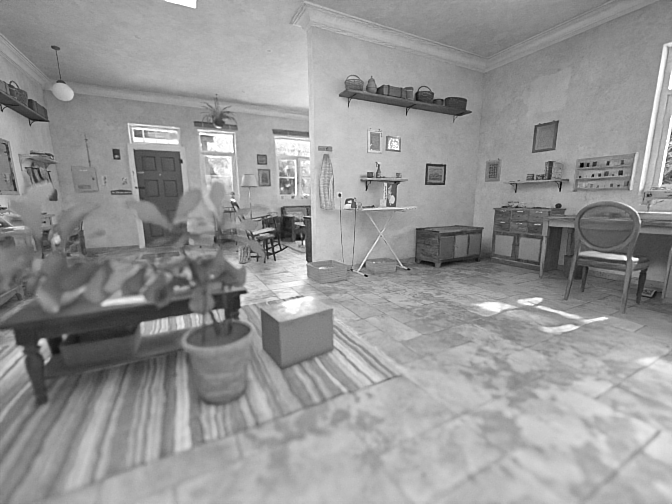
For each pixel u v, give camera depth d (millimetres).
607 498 1004
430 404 1469
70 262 1511
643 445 1217
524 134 4374
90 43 4071
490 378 1673
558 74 3928
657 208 3229
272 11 3421
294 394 1547
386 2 3285
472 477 1084
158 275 1406
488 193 4964
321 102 3666
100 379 1696
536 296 3034
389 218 4415
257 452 1203
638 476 1081
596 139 3639
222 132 6874
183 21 3594
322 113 3694
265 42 4096
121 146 5981
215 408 1450
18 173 4219
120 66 4778
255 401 1495
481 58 4587
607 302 2842
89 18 3514
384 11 3443
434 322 2431
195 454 1195
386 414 1404
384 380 1666
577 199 3868
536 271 4043
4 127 3983
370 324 2406
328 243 4013
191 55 4441
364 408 1446
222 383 1442
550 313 2591
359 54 3798
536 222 3996
